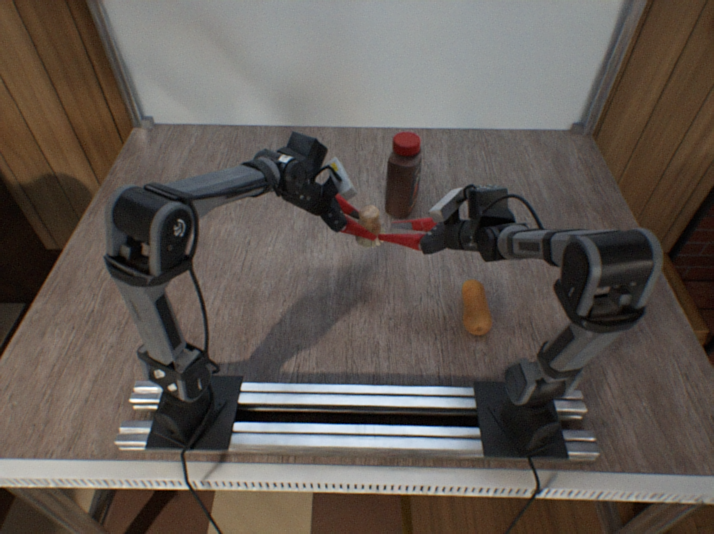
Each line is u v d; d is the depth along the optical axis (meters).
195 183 0.670
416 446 0.851
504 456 0.835
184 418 0.814
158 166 1.433
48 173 1.823
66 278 1.151
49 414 0.931
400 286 1.139
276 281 1.147
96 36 1.464
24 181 1.850
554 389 0.763
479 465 0.870
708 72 1.535
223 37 1.380
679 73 1.537
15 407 0.941
